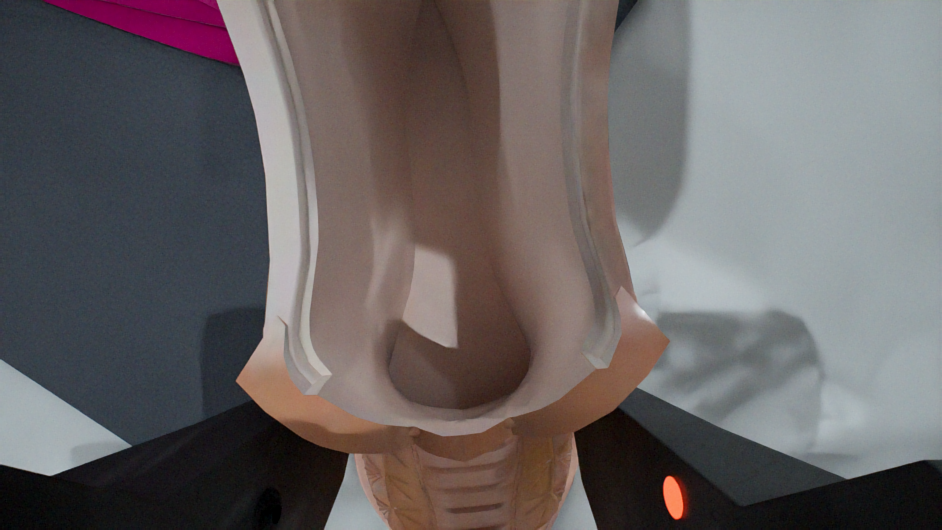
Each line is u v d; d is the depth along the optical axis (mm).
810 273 112
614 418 82
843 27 106
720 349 114
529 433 62
